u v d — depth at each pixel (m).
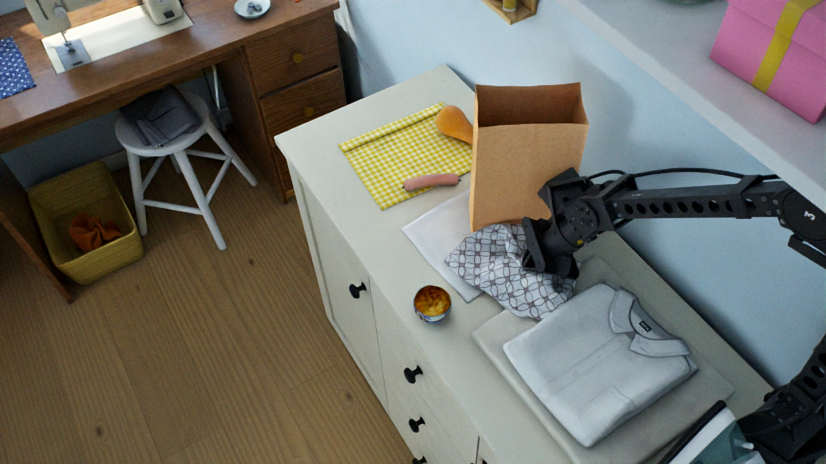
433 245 1.358
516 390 1.158
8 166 2.445
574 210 1.104
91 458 2.001
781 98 0.696
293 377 2.138
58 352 2.213
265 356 2.184
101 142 2.580
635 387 1.120
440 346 1.227
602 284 1.244
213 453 2.000
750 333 1.179
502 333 1.215
